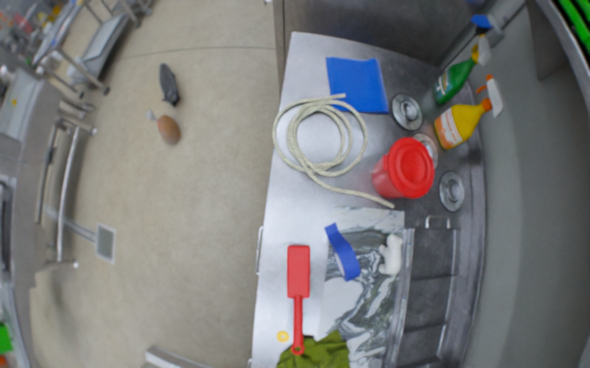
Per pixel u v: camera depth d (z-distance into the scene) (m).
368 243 0.516
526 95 0.333
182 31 1.709
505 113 0.432
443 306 0.479
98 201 1.367
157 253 1.323
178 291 1.280
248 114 1.537
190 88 1.575
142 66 1.626
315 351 0.444
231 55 1.642
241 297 1.297
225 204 1.412
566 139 0.203
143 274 1.284
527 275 0.290
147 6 1.829
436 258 0.508
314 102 0.573
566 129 0.200
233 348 1.217
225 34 1.693
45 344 0.886
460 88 0.494
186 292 1.282
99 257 1.274
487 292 0.426
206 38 1.684
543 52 0.197
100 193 1.381
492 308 0.383
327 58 0.610
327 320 0.476
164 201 1.398
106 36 1.441
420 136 0.572
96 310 1.167
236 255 1.351
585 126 0.136
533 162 0.324
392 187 0.440
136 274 1.279
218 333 1.235
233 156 1.475
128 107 1.538
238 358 1.201
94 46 1.420
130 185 1.408
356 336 0.467
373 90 0.583
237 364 1.190
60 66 1.694
